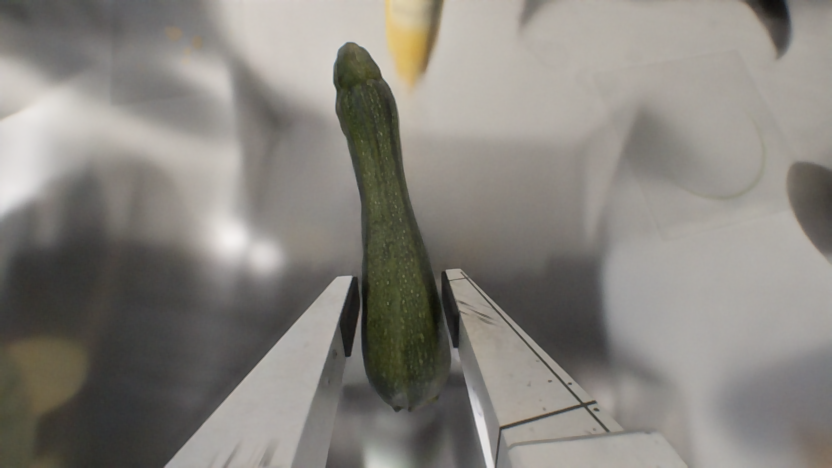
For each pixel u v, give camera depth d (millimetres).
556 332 152
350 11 189
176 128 163
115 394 133
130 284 144
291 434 60
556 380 70
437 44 188
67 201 150
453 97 180
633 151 180
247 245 152
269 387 71
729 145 186
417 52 186
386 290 117
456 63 186
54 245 145
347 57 134
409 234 129
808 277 169
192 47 176
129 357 136
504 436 58
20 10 174
